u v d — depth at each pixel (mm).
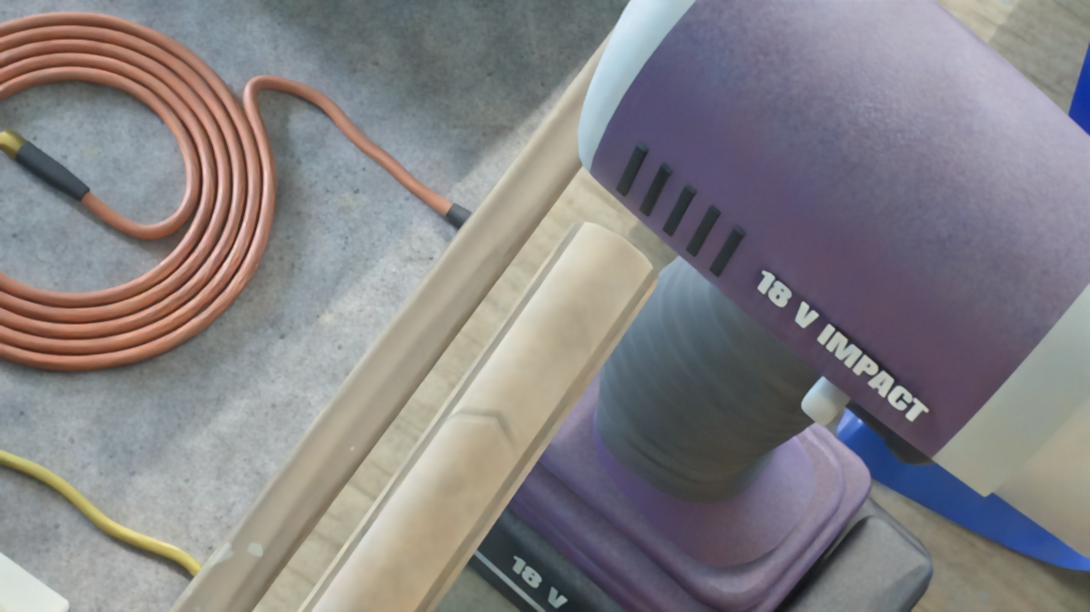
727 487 511
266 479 1488
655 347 474
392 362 606
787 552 528
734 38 378
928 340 377
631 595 530
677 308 461
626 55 385
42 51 1582
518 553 551
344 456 592
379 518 188
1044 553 616
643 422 500
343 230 1575
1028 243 372
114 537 1451
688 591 523
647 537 523
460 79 1644
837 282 381
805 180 376
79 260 1528
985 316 371
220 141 1576
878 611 542
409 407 602
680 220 399
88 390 1490
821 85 376
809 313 389
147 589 1441
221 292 1538
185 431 1491
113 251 1536
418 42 1651
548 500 530
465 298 618
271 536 579
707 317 451
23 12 1600
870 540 549
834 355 395
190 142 1571
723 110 379
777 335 407
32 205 1539
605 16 1691
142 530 1457
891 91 377
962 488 619
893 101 376
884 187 373
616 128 394
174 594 1443
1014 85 387
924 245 372
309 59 1628
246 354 1523
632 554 528
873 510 566
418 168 1607
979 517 618
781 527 525
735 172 382
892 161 373
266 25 1633
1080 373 370
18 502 1449
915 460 448
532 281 197
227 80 1608
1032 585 614
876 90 377
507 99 1645
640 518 524
